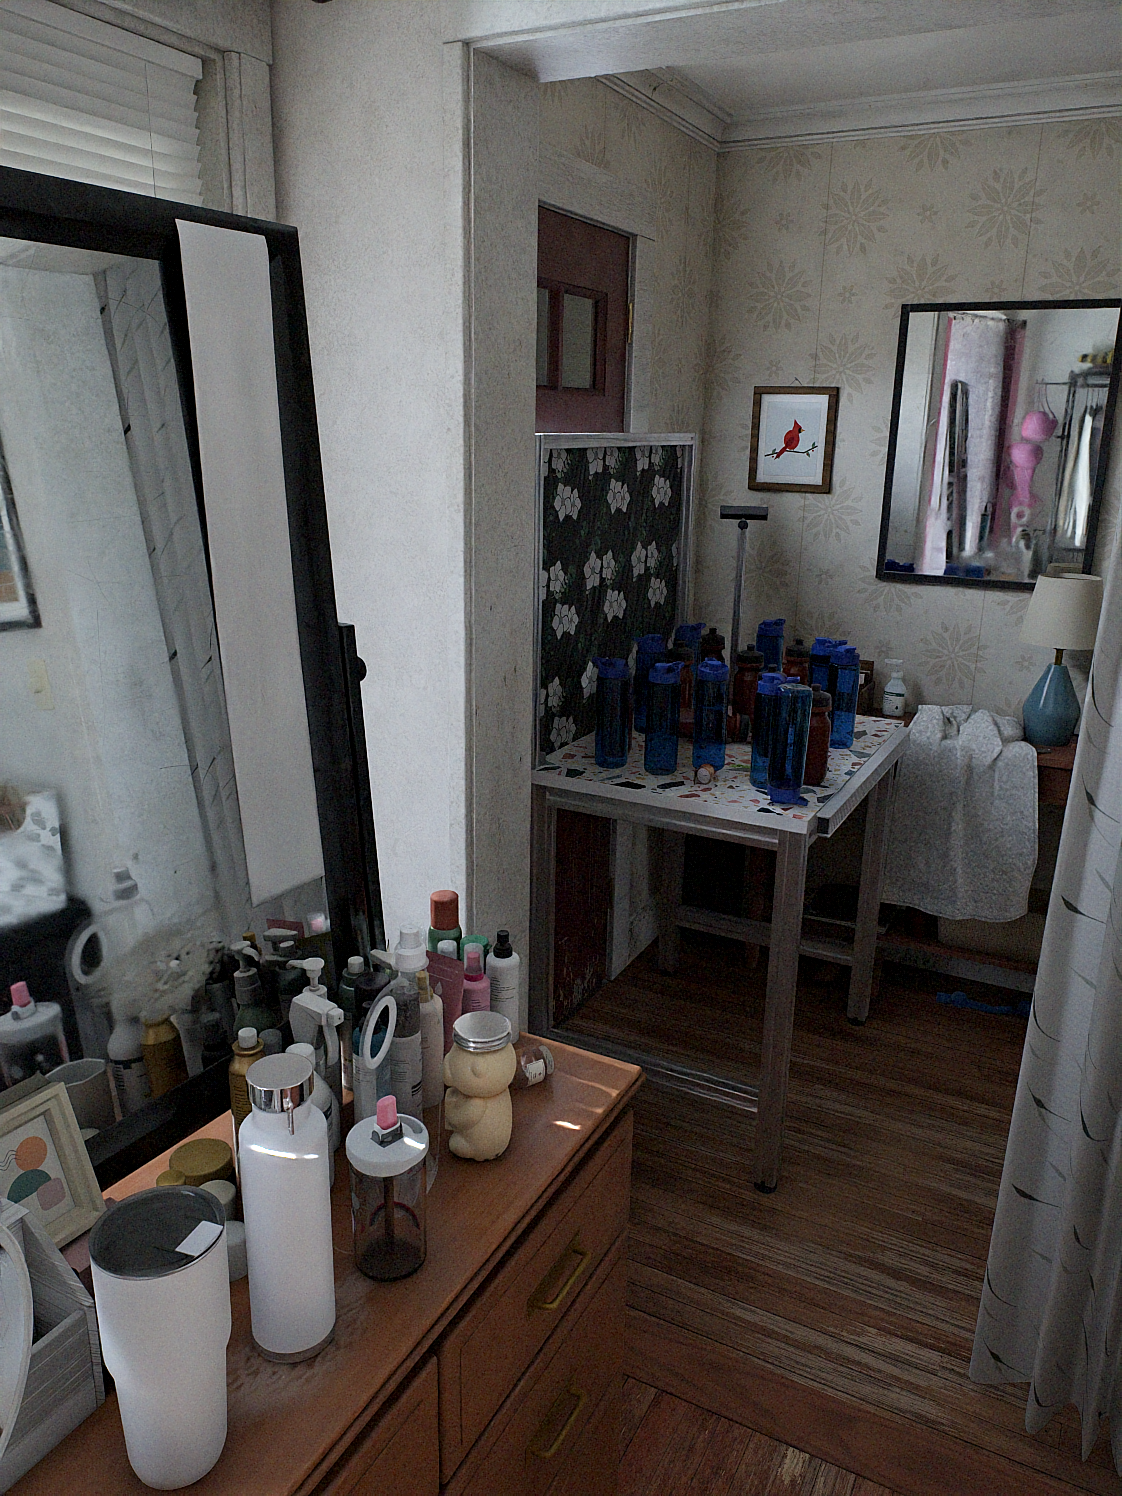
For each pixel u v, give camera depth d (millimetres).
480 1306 1131
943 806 3019
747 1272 2218
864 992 3094
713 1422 1884
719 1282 2191
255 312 1219
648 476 2834
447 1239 1152
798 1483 1779
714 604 3519
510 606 1808
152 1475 869
